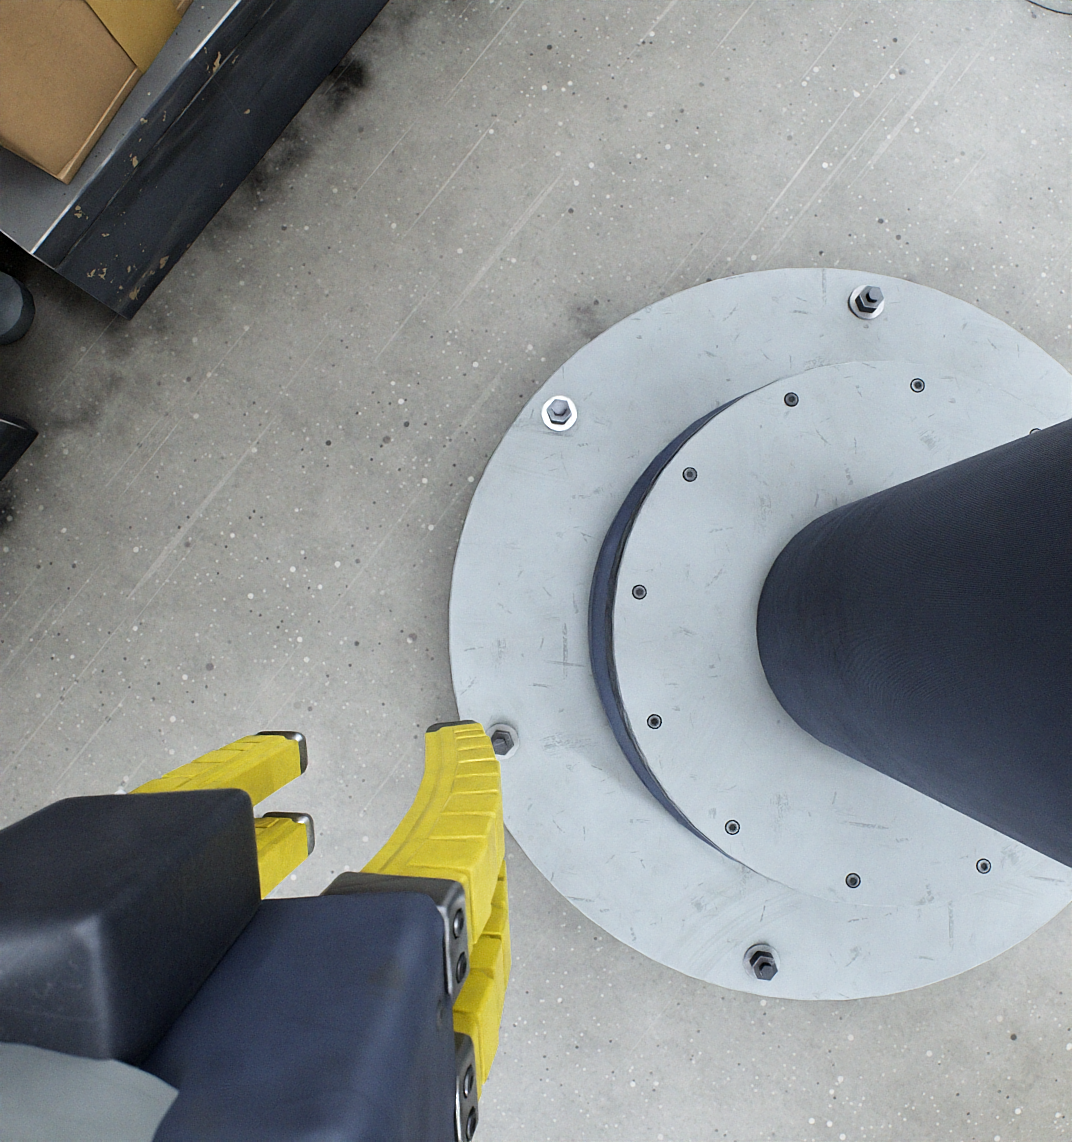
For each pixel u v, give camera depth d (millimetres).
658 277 487
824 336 436
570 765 428
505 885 160
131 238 450
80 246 424
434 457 485
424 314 490
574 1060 465
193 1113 61
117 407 492
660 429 436
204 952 80
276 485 487
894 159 487
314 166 497
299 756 205
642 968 467
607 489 435
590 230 490
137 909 67
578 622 431
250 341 492
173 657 483
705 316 438
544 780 428
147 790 160
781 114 491
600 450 436
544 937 469
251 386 490
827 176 488
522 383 486
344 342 490
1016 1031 459
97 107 391
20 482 491
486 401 486
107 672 484
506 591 433
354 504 485
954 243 484
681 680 335
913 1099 459
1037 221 483
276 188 496
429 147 495
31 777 482
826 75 491
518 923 470
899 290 436
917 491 223
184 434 490
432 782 160
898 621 193
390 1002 76
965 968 417
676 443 381
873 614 209
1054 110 486
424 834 129
